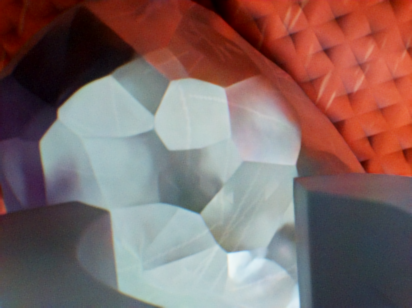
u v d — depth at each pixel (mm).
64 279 90
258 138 195
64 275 91
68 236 107
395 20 223
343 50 230
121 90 185
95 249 114
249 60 200
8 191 206
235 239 195
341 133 244
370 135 243
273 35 232
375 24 225
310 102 215
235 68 196
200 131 188
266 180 196
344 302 126
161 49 190
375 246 117
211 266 195
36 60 196
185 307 201
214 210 192
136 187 187
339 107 240
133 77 186
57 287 88
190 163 188
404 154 244
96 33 191
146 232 191
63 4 238
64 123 187
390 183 132
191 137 188
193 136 188
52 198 194
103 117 185
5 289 88
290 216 200
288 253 200
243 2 228
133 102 185
